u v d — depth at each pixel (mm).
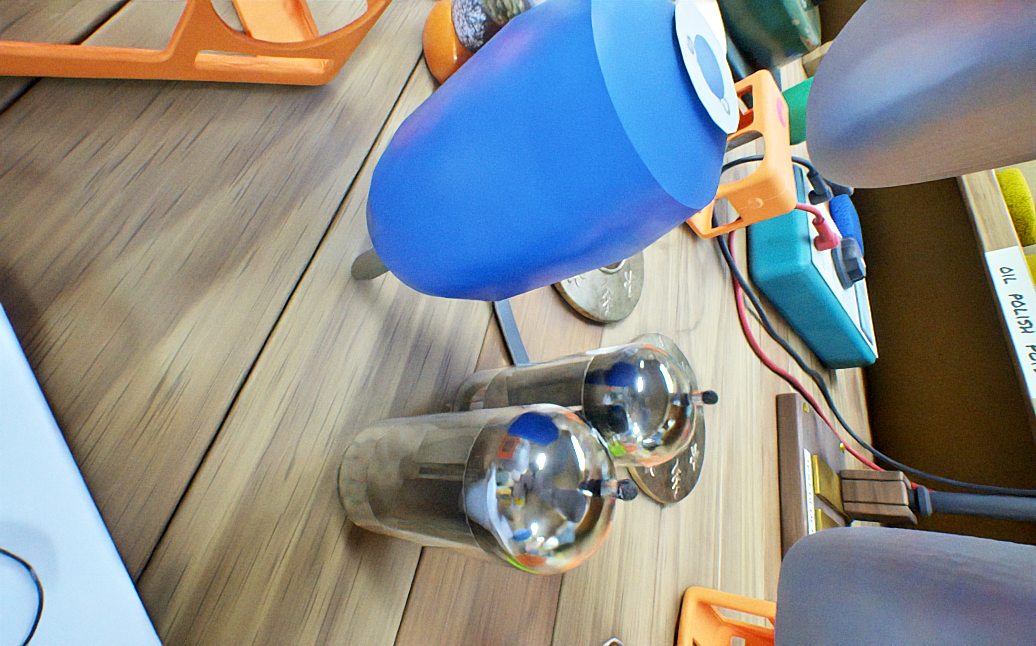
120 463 73
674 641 166
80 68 74
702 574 188
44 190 73
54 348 70
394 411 108
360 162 115
